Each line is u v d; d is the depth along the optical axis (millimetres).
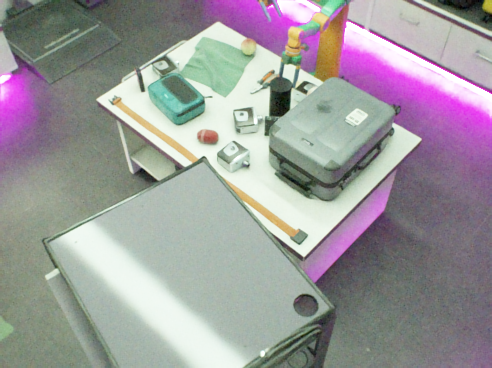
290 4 4154
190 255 1618
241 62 2895
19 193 3092
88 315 1502
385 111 2361
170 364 1422
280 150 2320
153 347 1450
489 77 3341
